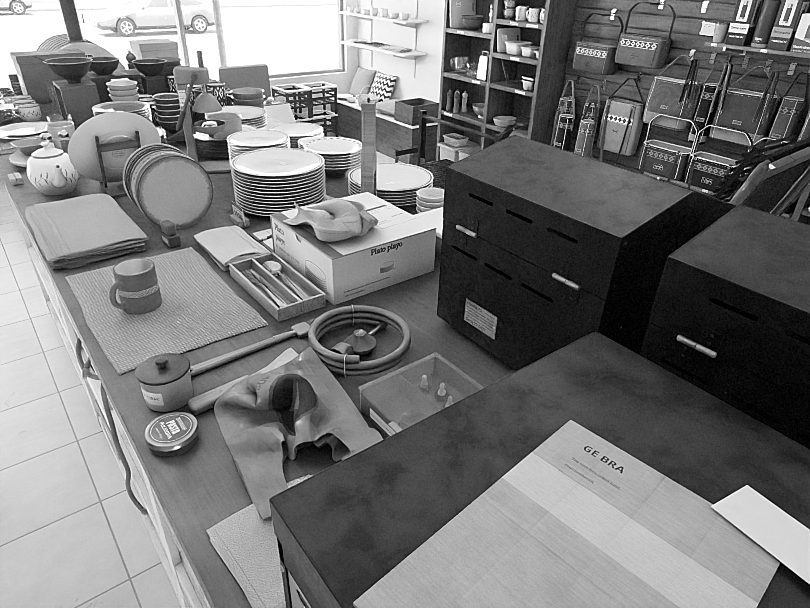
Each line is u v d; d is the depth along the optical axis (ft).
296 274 4.315
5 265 12.500
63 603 6.087
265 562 2.325
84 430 8.283
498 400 2.082
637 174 3.016
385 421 2.945
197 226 5.243
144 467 2.854
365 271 4.171
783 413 2.238
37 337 10.232
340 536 1.575
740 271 2.288
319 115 21.719
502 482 1.737
